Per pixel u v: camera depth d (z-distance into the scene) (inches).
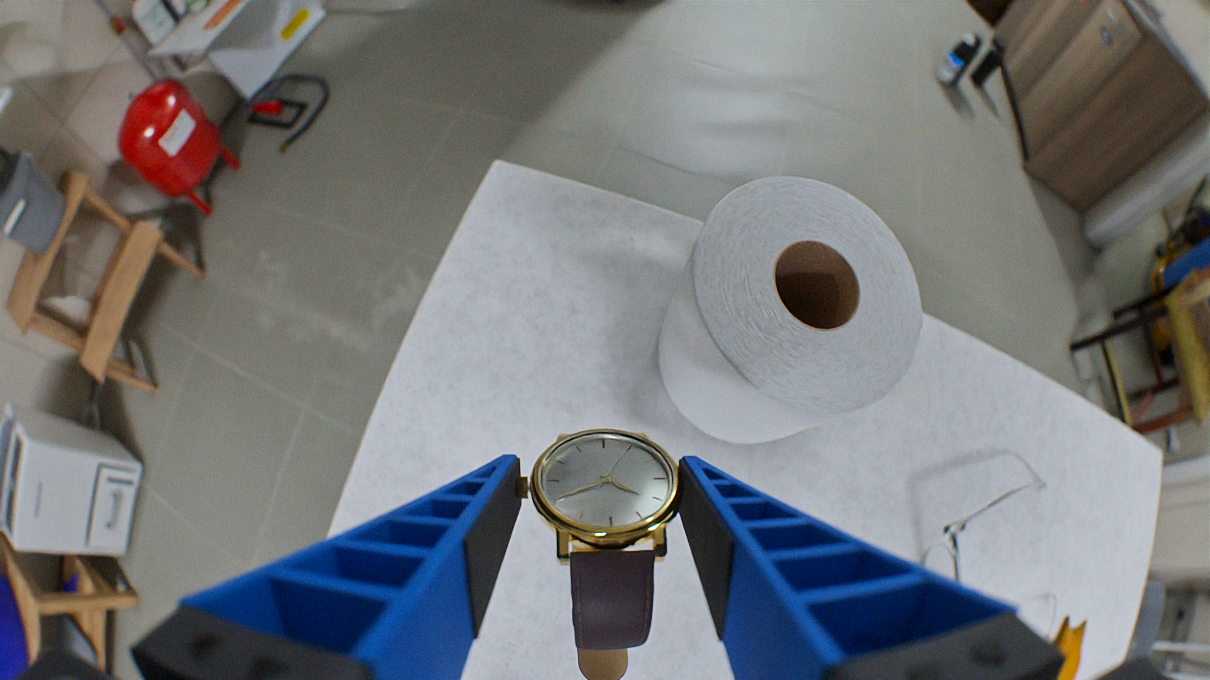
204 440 40.94
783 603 2.23
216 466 40.31
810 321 9.83
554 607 10.29
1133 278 50.83
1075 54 37.03
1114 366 38.82
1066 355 46.13
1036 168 52.28
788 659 2.02
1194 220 38.35
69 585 27.92
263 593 2.15
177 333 44.00
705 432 11.39
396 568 2.79
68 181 27.80
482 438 11.29
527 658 9.92
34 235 22.97
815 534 3.27
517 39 55.55
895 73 57.23
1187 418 26.14
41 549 22.01
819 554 2.79
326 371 43.45
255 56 50.45
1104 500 10.85
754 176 50.34
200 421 41.45
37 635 17.24
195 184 42.17
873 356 7.48
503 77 53.50
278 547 38.62
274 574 2.23
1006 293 47.99
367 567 2.79
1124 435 11.52
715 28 57.24
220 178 49.69
